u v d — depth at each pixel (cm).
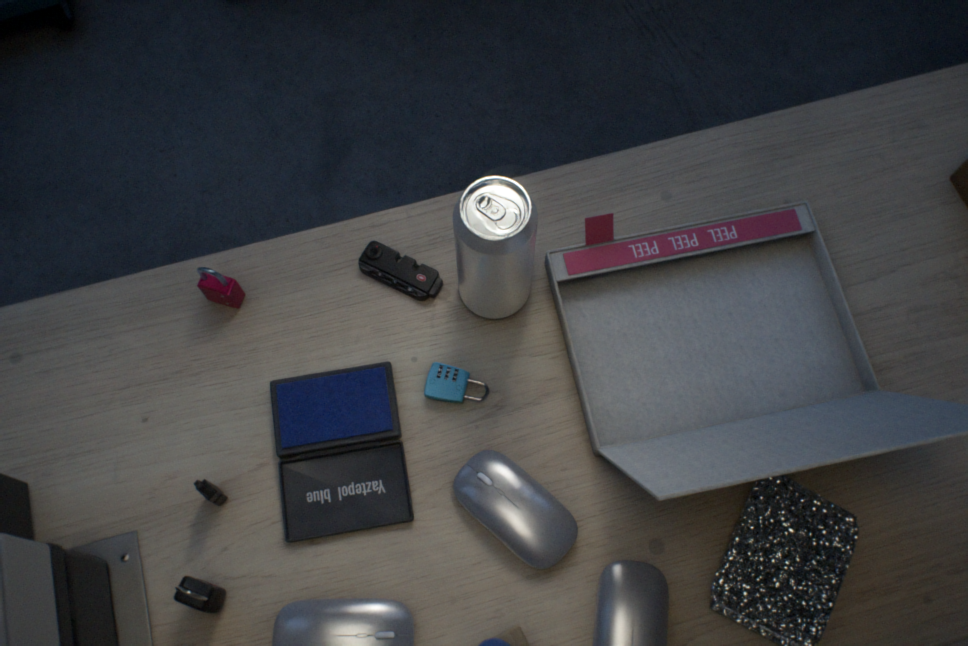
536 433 76.4
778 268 81.3
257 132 192.6
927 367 78.1
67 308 80.9
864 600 71.3
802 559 70.6
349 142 191.4
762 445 62.7
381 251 81.1
